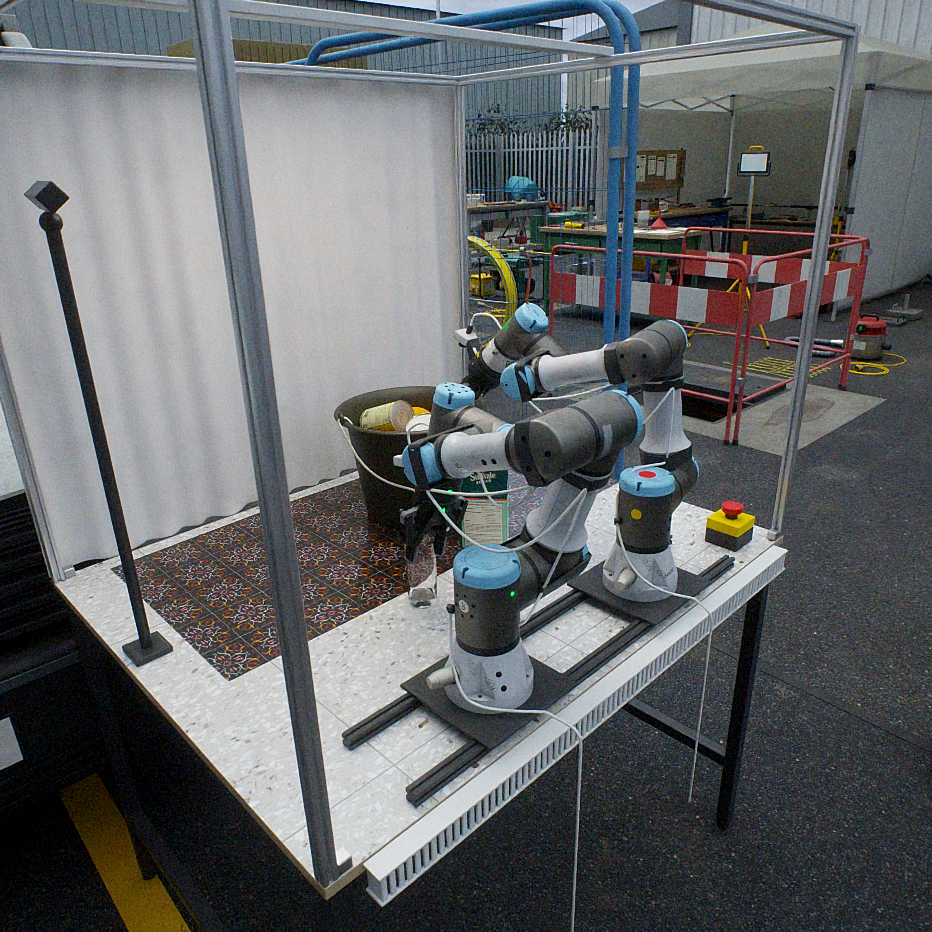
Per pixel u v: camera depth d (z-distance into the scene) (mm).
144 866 1683
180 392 1513
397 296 1844
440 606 1295
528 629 1199
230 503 1646
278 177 1532
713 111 9891
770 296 3977
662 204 9321
